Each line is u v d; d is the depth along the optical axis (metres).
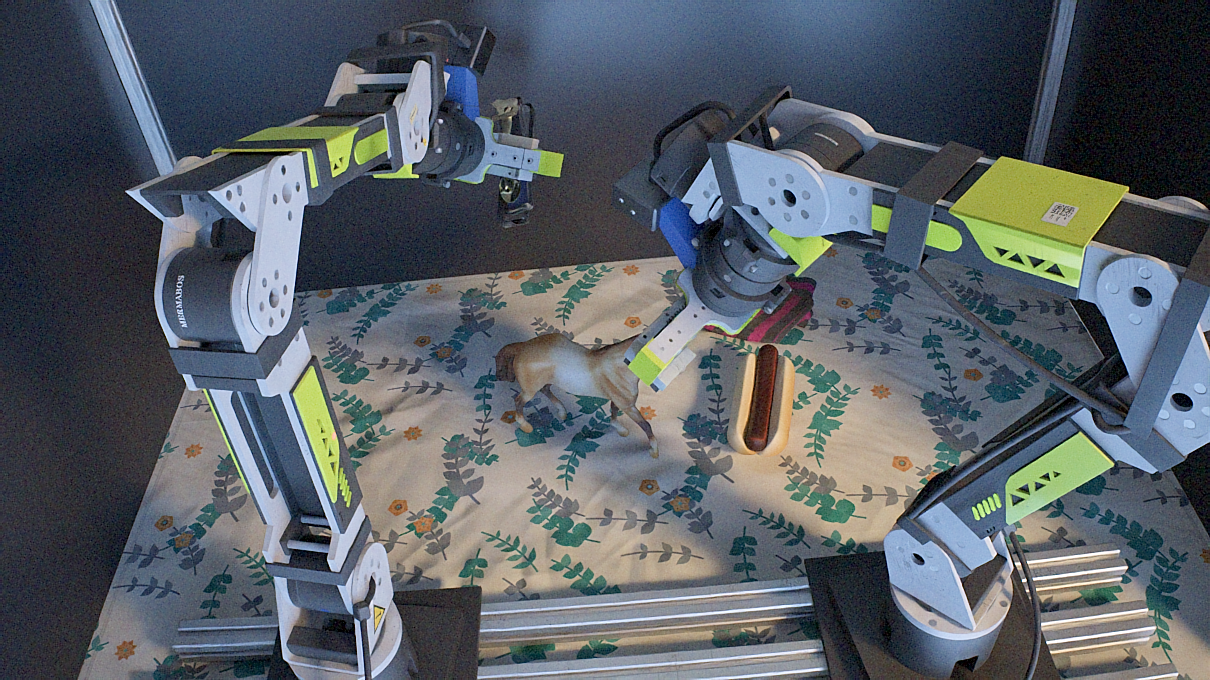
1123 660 0.769
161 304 0.535
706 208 0.641
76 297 0.923
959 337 1.093
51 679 0.810
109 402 0.970
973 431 0.983
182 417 1.114
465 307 1.221
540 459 1.014
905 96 1.112
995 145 1.158
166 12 1.012
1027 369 1.043
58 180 0.904
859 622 0.774
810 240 0.616
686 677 0.775
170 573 0.940
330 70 1.069
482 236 1.229
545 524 0.948
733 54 1.073
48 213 0.883
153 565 0.949
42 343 0.857
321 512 0.703
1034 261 0.478
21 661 0.770
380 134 0.681
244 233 1.213
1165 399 0.464
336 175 0.616
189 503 1.010
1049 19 1.047
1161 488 0.900
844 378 1.061
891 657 0.746
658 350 0.682
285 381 0.578
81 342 0.926
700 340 1.131
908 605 0.705
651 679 0.777
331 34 1.040
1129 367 0.470
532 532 0.942
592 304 1.201
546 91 1.097
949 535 0.646
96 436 0.938
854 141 0.574
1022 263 0.483
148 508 1.009
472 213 1.206
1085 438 0.515
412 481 1.007
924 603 0.707
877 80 1.097
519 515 0.959
